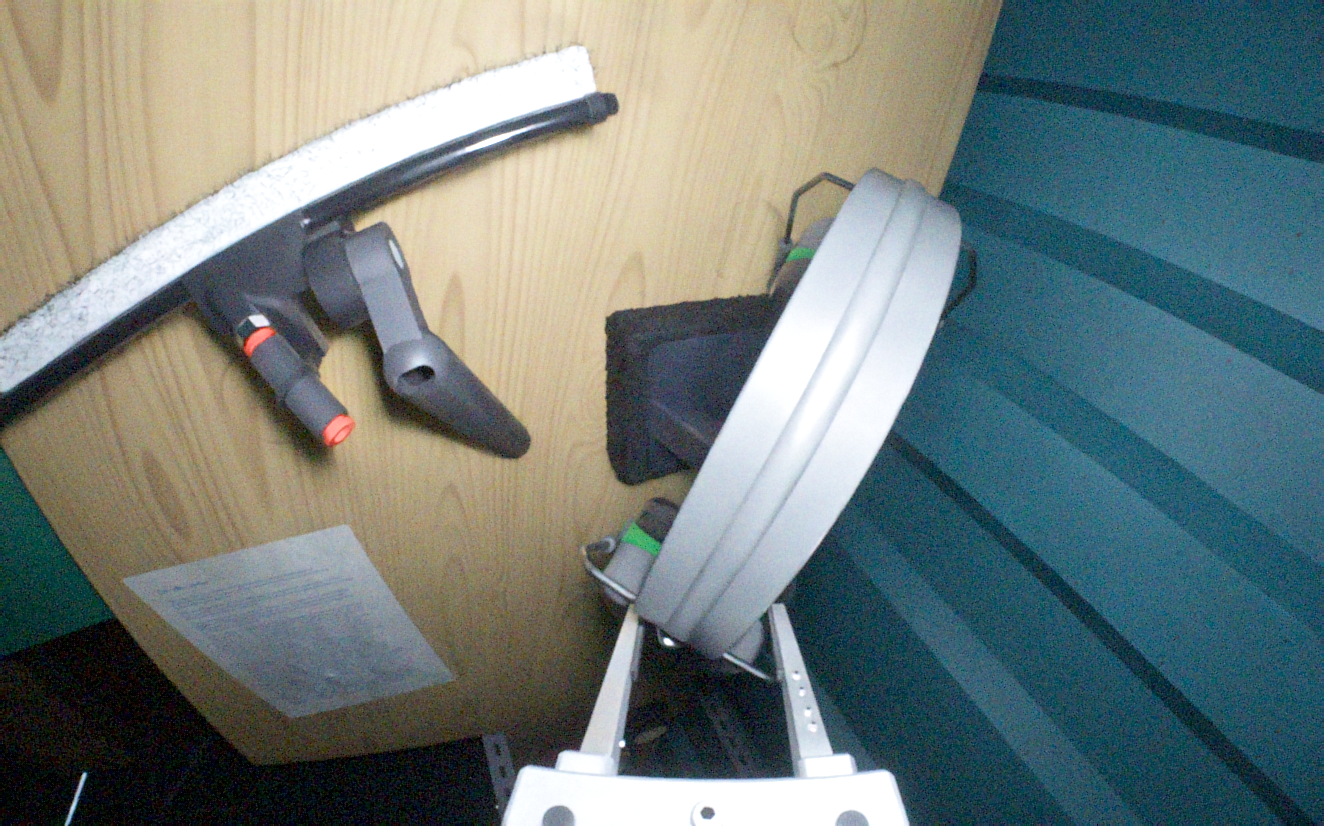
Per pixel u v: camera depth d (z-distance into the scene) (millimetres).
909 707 469
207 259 120
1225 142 204
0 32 86
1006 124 362
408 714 473
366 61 174
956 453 442
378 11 163
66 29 100
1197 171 225
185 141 151
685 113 256
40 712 721
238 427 234
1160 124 242
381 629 376
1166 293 271
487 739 640
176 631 277
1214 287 228
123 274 123
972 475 425
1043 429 359
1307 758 148
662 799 72
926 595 493
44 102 108
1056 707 344
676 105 251
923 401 478
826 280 93
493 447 265
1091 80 304
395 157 157
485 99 159
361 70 175
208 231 134
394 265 139
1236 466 232
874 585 533
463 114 159
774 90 268
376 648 388
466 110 155
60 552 237
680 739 1025
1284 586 185
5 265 125
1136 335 304
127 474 207
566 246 273
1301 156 165
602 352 325
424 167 145
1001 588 417
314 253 128
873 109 302
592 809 70
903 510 538
